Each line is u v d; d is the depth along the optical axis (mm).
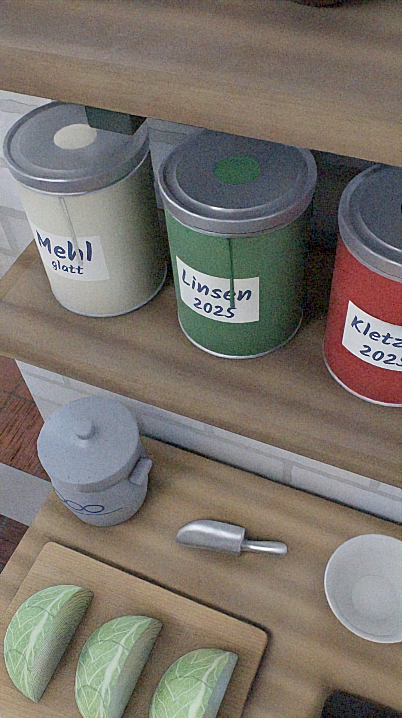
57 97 337
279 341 552
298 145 301
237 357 552
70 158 489
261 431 514
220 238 449
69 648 894
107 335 580
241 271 472
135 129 363
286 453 984
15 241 847
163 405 547
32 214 518
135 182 504
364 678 869
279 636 908
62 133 510
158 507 1038
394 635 865
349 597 926
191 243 466
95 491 907
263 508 1027
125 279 563
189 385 541
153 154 639
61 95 335
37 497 2011
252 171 466
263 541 968
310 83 296
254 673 862
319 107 284
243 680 856
